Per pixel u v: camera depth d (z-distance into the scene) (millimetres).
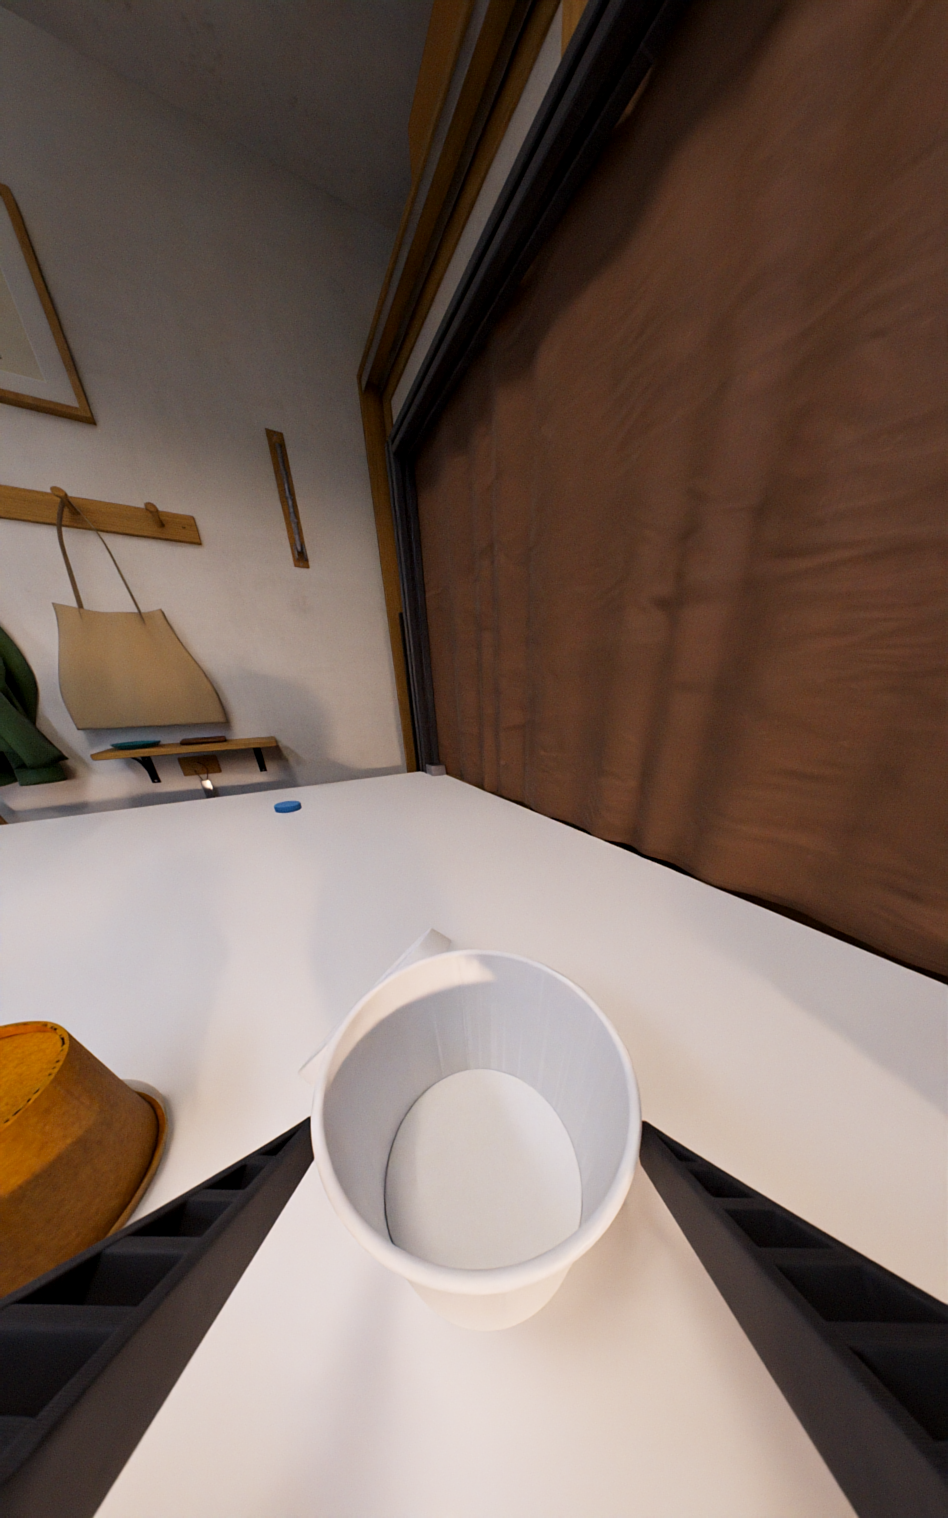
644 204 284
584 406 365
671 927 298
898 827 245
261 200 831
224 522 987
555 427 396
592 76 255
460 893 358
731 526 285
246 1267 70
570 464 393
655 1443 94
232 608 1058
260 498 1005
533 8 451
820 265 218
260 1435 97
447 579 683
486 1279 70
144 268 789
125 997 242
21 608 871
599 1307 115
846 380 214
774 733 287
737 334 252
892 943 258
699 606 315
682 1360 106
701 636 322
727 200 243
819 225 216
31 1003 240
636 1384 102
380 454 1076
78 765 1017
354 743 1364
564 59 263
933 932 239
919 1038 199
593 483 380
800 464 240
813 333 226
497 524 514
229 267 843
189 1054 202
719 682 322
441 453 599
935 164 175
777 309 236
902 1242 127
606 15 236
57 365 767
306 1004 233
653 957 265
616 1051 115
